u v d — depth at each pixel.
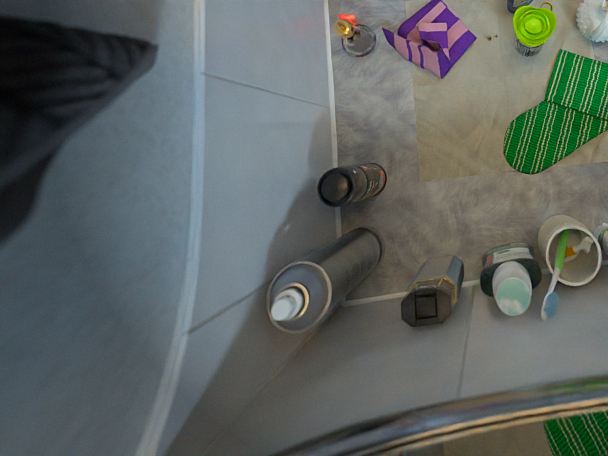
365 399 0.361
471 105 0.679
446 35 0.687
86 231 0.288
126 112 0.316
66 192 0.280
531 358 0.381
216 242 0.374
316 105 0.623
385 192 0.650
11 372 0.270
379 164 0.659
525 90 0.684
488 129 0.671
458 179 0.655
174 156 0.351
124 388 0.315
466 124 0.672
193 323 0.346
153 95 0.339
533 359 0.378
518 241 0.635
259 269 0.430
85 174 0.288
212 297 0.365
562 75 0.682
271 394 0.408
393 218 0.642
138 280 0.316
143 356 0.323
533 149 0.656
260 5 0.503
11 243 0.262
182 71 0.372
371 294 0.619
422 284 0.505
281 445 0.338
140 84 0.329
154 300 0.327
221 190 0.388
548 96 0.672
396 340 0.464
